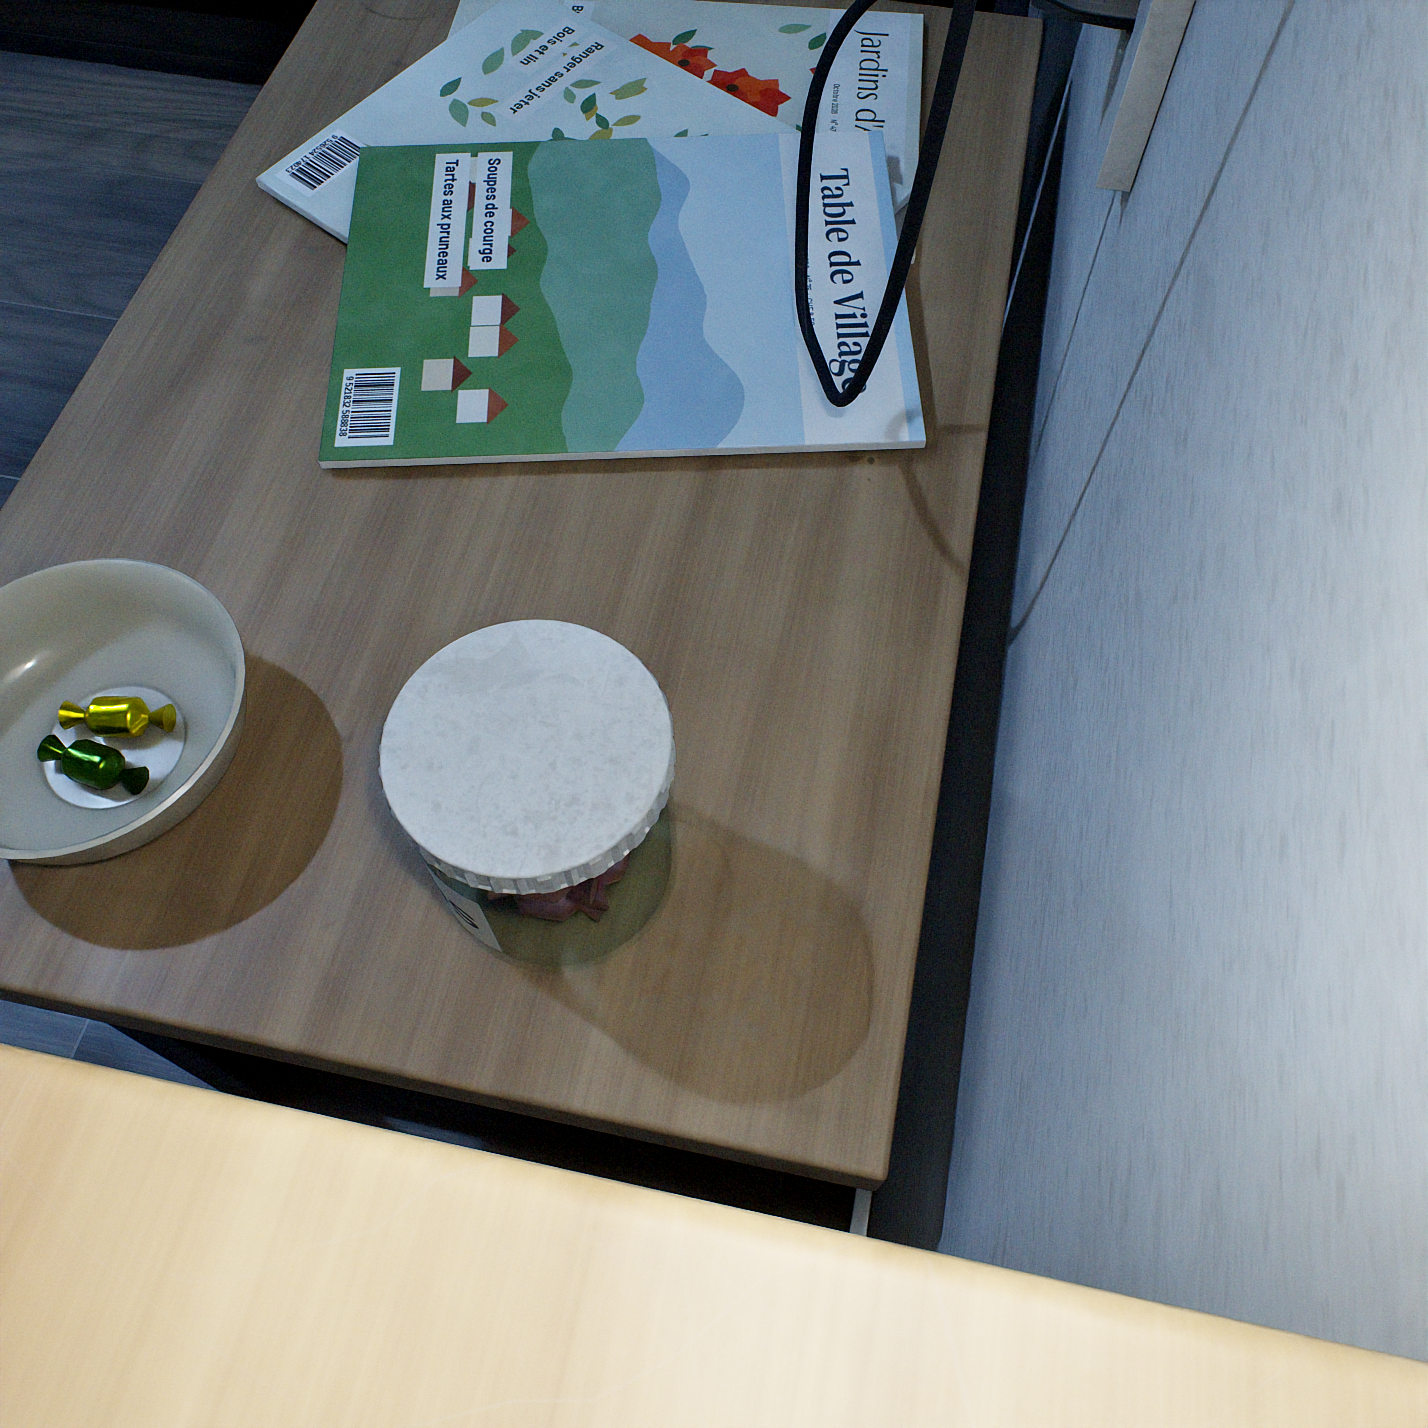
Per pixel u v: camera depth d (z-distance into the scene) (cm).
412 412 57.4
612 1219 9.8
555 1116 44.6
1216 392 27.2
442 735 38.7
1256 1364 9.3
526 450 56.3
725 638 52.7
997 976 42.5
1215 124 32.4
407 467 57.3
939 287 63.0
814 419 57.0
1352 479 18.3
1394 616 16.0
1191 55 37.6
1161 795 25.7
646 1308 9.5
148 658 51.0
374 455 56.3
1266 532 21.9
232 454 57.7
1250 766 20.5
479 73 68.9
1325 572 18.7
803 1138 42.7
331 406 57.6
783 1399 9.2
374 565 54.6
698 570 54.4
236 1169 10.0
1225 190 29.9
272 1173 10.0
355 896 47.1
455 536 55.4
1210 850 21.8
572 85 68.4
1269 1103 17.2
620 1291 9.6
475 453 56.3
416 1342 9.4
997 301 62.5
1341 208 21.1
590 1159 80.5
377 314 60.1
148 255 121.9
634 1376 9.3
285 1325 9.4
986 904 48.3
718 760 49.9
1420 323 16.9
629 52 69.6
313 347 61.0
